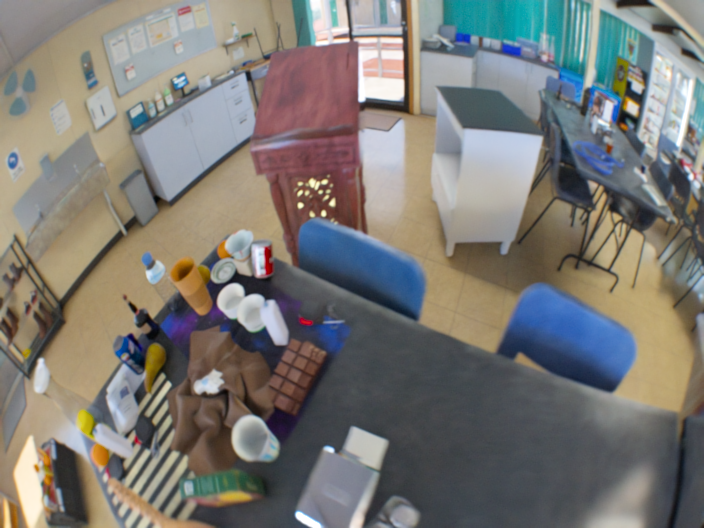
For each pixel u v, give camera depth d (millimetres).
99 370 1379
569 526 239
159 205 2836
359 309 710
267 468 461
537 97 3060
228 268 857
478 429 459
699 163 916
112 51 1764
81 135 1769
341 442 492
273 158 1017
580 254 1422
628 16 1521
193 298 692
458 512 355
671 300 986
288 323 705
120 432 467
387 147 2913
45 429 922
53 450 688
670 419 221
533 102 3144
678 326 822
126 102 2160
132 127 2257
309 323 685
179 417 475
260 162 1033
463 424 474
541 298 563
